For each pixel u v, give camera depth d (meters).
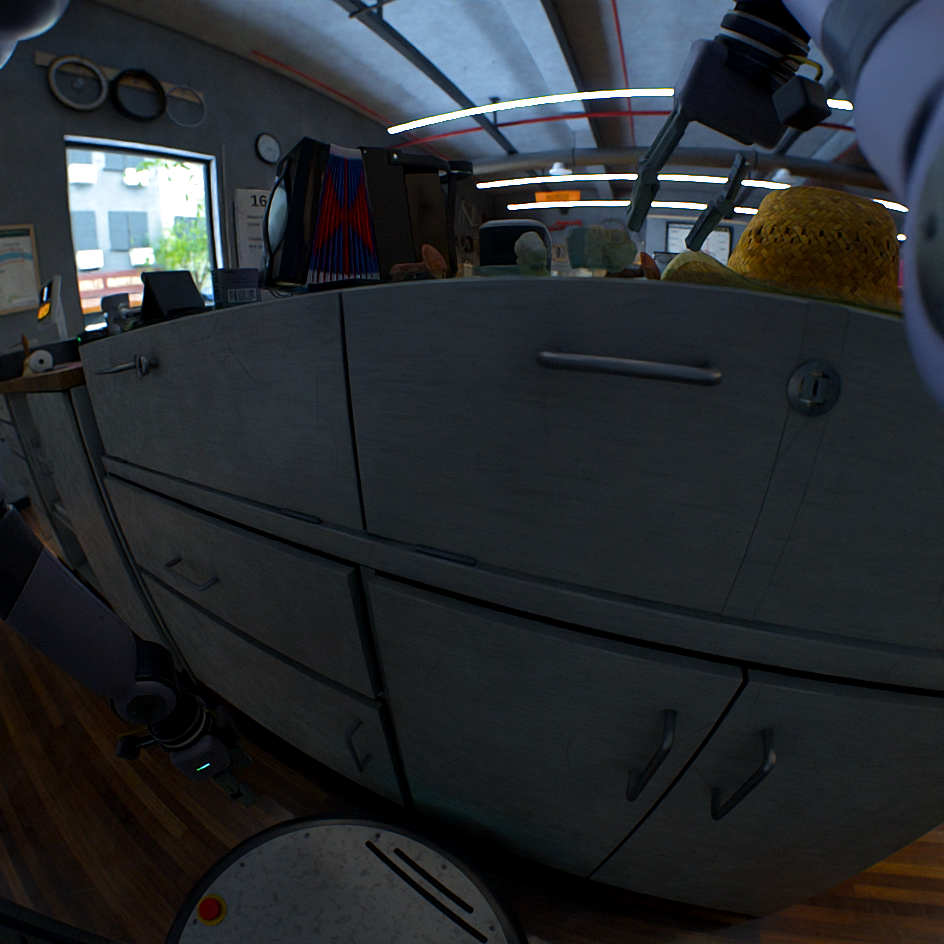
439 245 0.643
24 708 0.808
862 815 0.245
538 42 2.377
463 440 0.313
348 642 0.468
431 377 0.303
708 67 0.161
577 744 0.371
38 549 0.219
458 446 0.317
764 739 0.257
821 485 0.206
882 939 0.304
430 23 2.409
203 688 1.009
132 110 1.966
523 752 0.416
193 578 0.630
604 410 0.257
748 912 0.401
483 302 0.261
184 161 2.633
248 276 0.581
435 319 0.281
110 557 0.842
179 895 0.497
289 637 0.539
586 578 0.315
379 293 0.291
